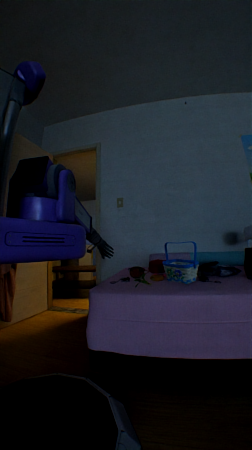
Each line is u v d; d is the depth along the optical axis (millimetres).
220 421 510
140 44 1246
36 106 1898
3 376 763
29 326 1420
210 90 1727
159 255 1502
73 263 3486
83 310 1859
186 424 519
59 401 435
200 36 1137
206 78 1572
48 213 393
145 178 1819
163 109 1892
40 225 319
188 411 579
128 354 687
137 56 1365
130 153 1903
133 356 687
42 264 1859
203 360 621
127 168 1884
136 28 1103
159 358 662
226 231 1558
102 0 894
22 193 414
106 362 708
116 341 704
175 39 1186
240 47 1180
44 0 866
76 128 2140
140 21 1046
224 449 415
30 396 442
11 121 516
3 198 492
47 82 1582
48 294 1937
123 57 1373
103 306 738
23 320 1541
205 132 1738
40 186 387
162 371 650
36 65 514
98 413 400
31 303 1659
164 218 1712
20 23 975
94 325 734
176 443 450
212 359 614
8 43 1103
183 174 1730
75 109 2019
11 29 1004
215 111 1744
